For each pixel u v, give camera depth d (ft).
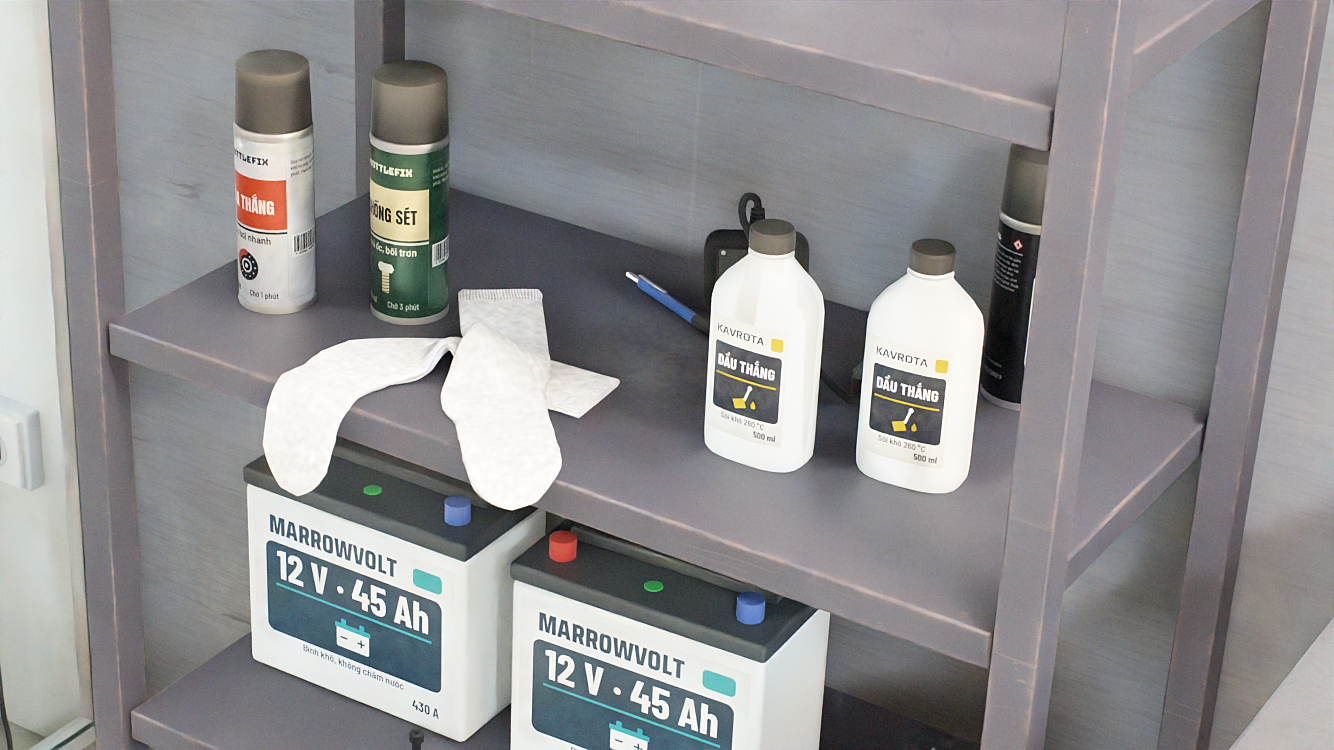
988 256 7.280
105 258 7.089
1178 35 5.881
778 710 7.138
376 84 6.951
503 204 7.960
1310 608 7.137
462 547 7.327
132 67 8.807
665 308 7.363
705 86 7.584
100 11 6.806
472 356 6.828
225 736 7.621
